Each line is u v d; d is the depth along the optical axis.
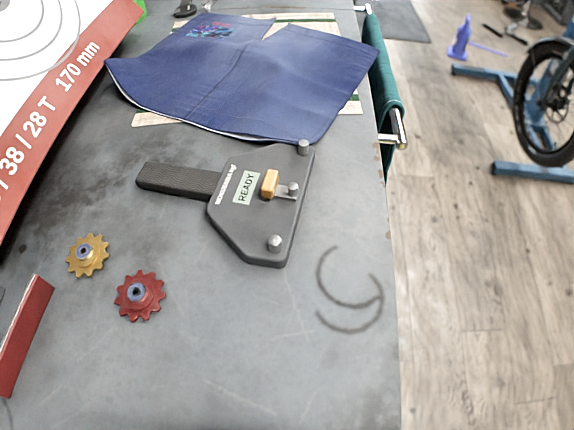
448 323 1.131
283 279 0.262
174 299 0.256
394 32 2.204
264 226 0.271
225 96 0.375
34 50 0.292
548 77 1.411
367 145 0.334
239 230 0.270
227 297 0.256
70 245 0.284
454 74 1.920
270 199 0.285
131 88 0.379
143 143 0.348
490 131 1.648
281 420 0.207
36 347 0.233
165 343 0.237
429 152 1.567
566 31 1.216
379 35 0.533
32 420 0.202
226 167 0.306
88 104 0.395
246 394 0.217
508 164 1.436
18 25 0.280
